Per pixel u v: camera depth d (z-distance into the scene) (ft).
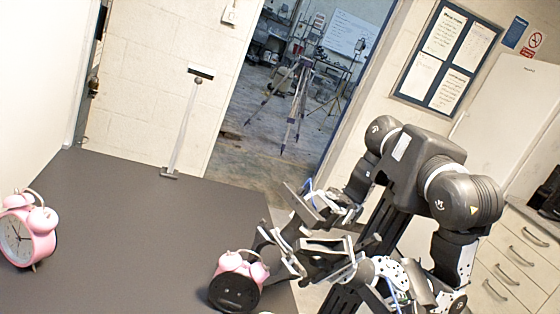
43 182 3.242
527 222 7.081
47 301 2.254
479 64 8.563
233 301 2.671
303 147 15.209
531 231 6.965
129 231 3.107
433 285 2.278
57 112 3.351
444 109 8.872
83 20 3.325
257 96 20.501
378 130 2.995
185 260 3.055
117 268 2.699
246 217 4.041
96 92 6.474
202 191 4.176
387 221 2.706
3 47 2.003
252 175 10.745
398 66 8.170
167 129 7.613
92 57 5.764
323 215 2.590
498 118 7.951
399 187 2.521
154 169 4.200
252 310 2.675
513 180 7.480
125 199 3.484
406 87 8.382
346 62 35.372
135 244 2.995
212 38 7.046
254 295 2.637
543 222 6.678
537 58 8.902
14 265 2.389
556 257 6.445
